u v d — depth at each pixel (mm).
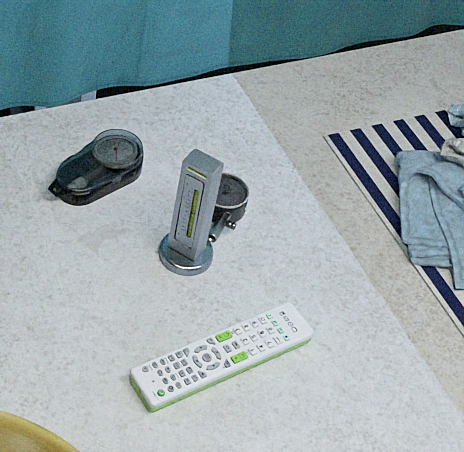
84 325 1081
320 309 1111
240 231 1182
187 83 1353
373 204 1216
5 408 1008
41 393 1022
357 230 1192
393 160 1269
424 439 1010
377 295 1129
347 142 1287
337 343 1082
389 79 1380
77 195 1181
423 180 1215
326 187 1237
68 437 991
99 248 1153
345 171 1257
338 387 1045
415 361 1072
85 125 1288
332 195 1228
